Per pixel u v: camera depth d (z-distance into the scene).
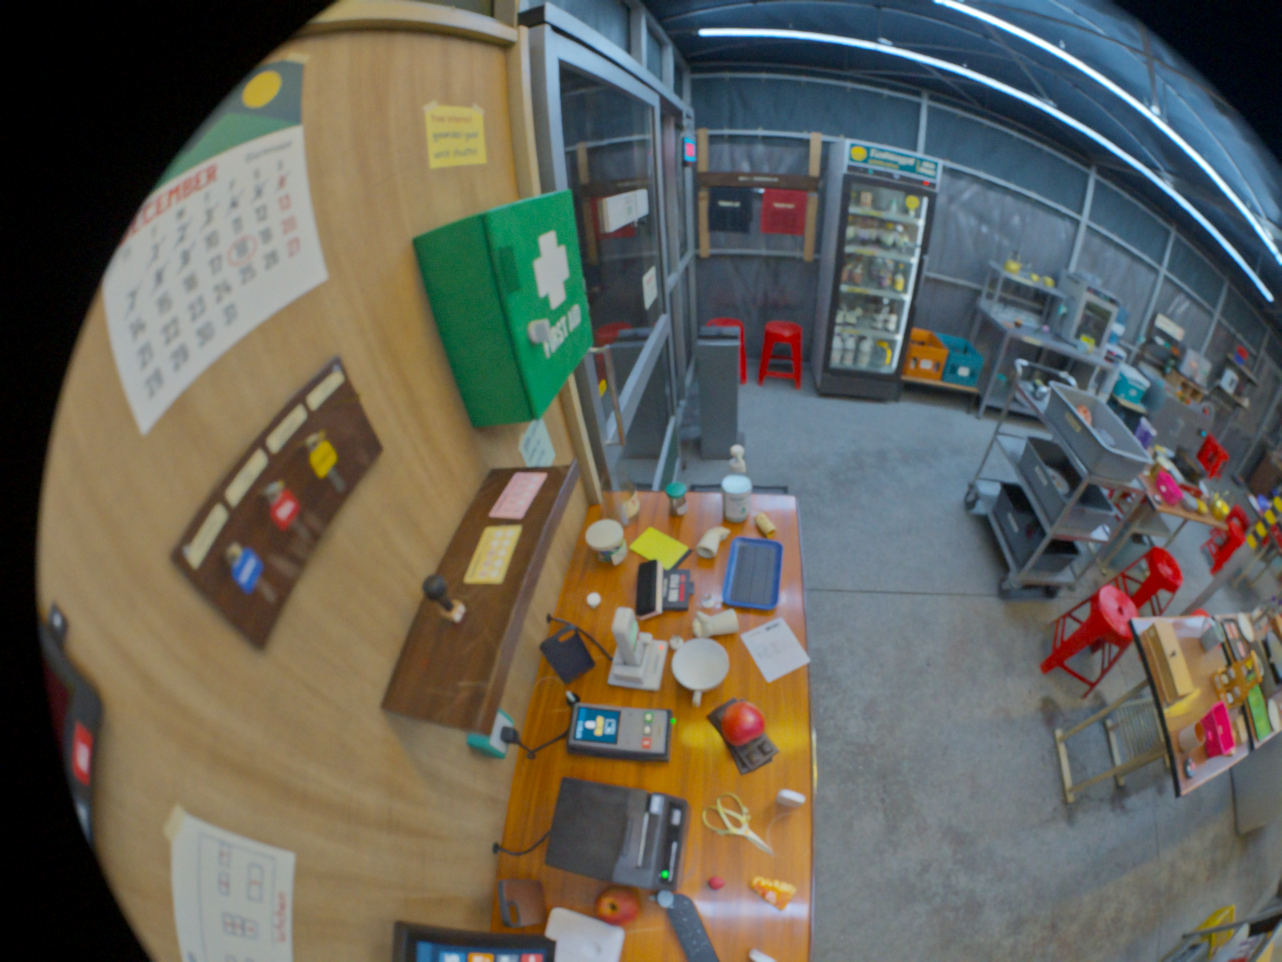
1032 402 1.584
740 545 1.007
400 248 0.299
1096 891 1.035
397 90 0.140
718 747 0.731
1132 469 1.229
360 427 0.315
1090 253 2.074
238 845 0.131
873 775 1.506
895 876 1.256
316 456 0.240
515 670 0.720
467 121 0.284
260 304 0.149
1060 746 1.469
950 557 2.167
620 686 0.800
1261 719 0.682
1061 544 1.869
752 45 1.311
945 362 2.994
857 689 1.731
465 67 0.201
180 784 0.090
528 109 0.363
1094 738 1.486
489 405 0.516
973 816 1.364
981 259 2.486
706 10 0.746
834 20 0.818
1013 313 2.697
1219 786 1.109
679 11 0.729
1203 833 0.985
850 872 1.282
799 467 2.597
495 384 0.490
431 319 0.399
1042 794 1.373
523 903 0.476
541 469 0.603
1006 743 1.536
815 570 2.113
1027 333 2.435
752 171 2.213
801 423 2.901
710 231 2.514
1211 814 1.030
